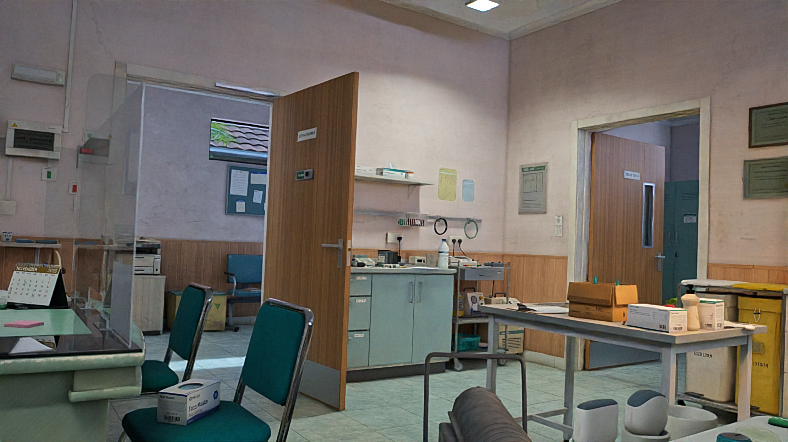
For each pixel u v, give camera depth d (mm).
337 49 4908
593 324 2374
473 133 5721
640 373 5156
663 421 659
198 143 6889
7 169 3617
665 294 6986
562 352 5230
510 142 5922
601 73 5046
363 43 5046
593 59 5123
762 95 3933
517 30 5855
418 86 5363
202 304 2535
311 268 3993
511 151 5904
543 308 2855
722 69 4171
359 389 4238
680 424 697
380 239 5128
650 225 5758
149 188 6585
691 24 4381
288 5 4667
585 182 5235
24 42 3668
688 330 2230
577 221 5191
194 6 4261
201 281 6890
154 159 6617
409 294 4665
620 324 2356
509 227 5873
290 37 4676
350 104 3731
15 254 3631
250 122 7239
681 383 4798
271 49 4587
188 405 1812
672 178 7532
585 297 2507
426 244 5400
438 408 3819
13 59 3635
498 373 4964
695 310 2233
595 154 5263
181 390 1855
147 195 6573
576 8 5249
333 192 3830
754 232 3936
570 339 3234
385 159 5162
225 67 4386
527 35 5798
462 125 5645
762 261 3883
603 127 5096
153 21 4103
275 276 4387
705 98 4252
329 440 3112
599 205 5289
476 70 5749
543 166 5521
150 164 6593
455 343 4951
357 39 5014
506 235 5902
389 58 5192
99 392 1448
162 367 2605
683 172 7411
